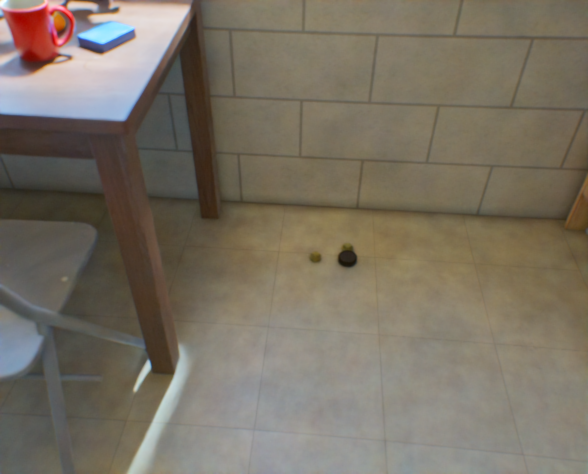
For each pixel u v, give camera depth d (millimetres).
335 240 1808
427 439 1301
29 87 987
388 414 1346
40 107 936
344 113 1690
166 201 1957
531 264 1731
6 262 1082
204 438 1299
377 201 1902
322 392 1389
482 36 1507
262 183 1892
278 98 1675
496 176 1796
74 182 1960
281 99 1676
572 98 1604
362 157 1789
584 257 1756
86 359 1462
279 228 1852
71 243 1123
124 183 1021
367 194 1886
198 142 1685
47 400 1375
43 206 1933
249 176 1877
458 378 1423
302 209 1927
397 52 1553
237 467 1249
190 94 1580
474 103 1635
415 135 1720
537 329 1543
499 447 1290
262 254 1758
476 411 1355
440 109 1656
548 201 1845
